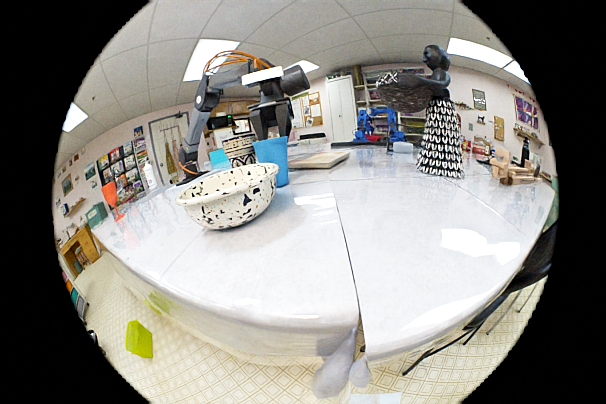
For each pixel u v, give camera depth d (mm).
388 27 779
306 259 123
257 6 504
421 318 55
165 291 96
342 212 182
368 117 976
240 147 278
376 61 1847
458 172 232
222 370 334
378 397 181
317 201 223
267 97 294
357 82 2252
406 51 1226
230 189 134
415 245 112
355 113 2557
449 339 280
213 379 267
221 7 362
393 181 262
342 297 84
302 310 80
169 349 326
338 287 92
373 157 497
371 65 2055
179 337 434
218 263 125
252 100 3416
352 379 55
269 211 214
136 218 278
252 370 369
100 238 167
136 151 1657
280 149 273
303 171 407
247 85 245
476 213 120
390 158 464
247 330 98
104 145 933
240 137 270
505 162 125
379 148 721
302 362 421
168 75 1024
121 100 666
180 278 103
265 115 309
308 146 1204
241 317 82
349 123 2737
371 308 72
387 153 564
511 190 127
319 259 120
